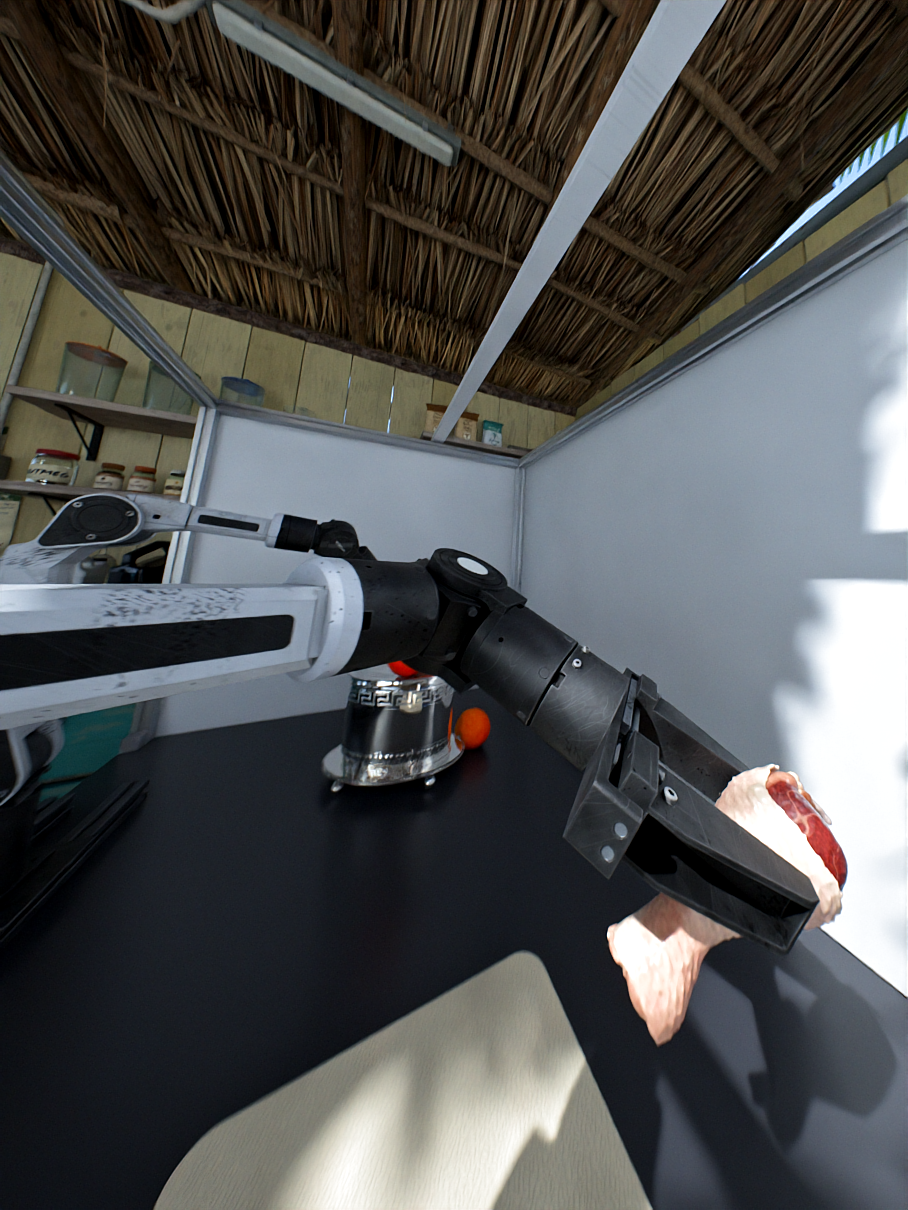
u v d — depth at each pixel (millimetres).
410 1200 204
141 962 323
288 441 917
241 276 1522
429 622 185
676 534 601
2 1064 256
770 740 434
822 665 394
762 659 453
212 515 475
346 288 1572
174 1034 275
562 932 360
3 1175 210
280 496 892
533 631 202
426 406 1836
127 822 493
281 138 1103
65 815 496
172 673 104
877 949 332
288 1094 243
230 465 850
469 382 729
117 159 1083
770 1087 255
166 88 991
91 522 392
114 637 95
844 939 353
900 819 327
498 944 347
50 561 383
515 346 1953
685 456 602
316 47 934
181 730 751
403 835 483
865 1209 207
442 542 1084
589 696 179
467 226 1393
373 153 1221
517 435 2088
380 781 555
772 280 1177
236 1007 292
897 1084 258
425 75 1015
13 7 810
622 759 157
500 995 302
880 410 372
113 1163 216
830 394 415
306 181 1236
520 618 208
